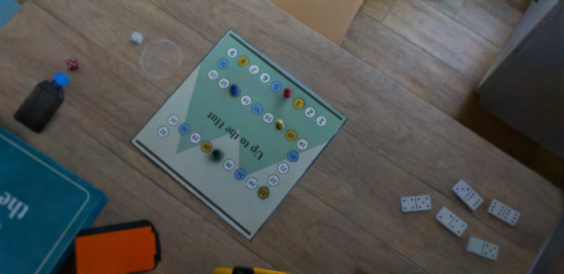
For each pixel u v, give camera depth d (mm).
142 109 1025
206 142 1007
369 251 966
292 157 1001
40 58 1047
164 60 1048
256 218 975
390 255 964
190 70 1043
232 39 1055
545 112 1596
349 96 1032
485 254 958
